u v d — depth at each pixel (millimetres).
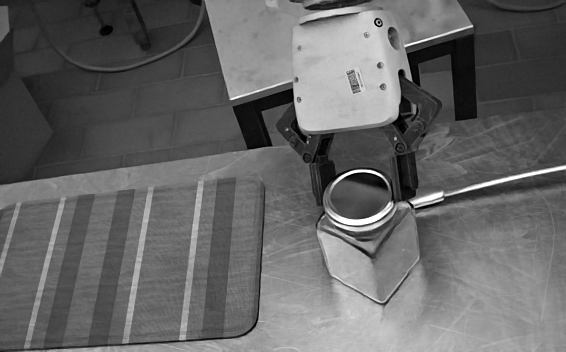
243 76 1184
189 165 908
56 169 2224
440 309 719
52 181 941
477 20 2246
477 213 778
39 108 2422
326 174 712
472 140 840
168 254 826
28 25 2744
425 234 776
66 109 2388
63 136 2310
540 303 699
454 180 811
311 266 781
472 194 795
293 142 719
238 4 1306
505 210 773
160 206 872
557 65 2064
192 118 2235
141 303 792
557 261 723
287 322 746
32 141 2241
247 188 861
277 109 2184
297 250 798
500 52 2141
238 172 884
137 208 877
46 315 808
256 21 1265
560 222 750
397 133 656
